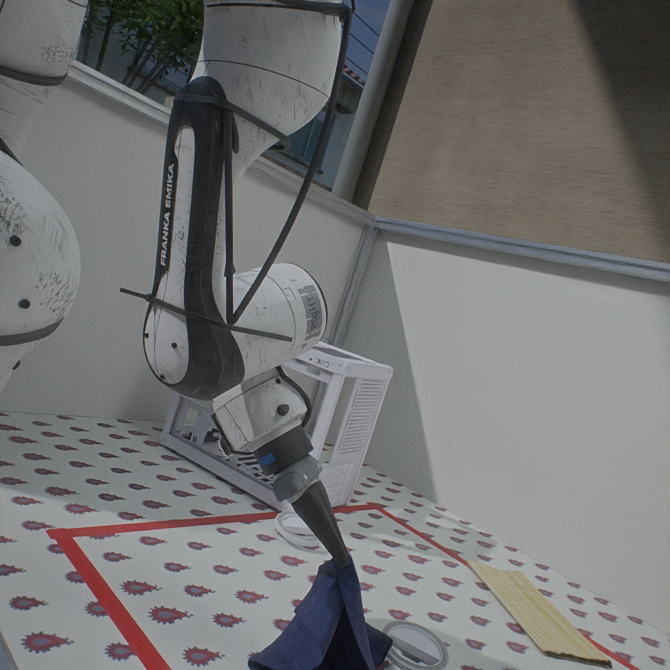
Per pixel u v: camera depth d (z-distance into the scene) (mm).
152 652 562
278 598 729
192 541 805
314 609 580
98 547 716
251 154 443
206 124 420
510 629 841
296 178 1350
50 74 321
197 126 423
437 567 980
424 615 802
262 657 588
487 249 1359
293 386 601
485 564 1062
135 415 1258
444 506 1328
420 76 1970
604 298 1163
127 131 1085
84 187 1058
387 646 659
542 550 1166
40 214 246
